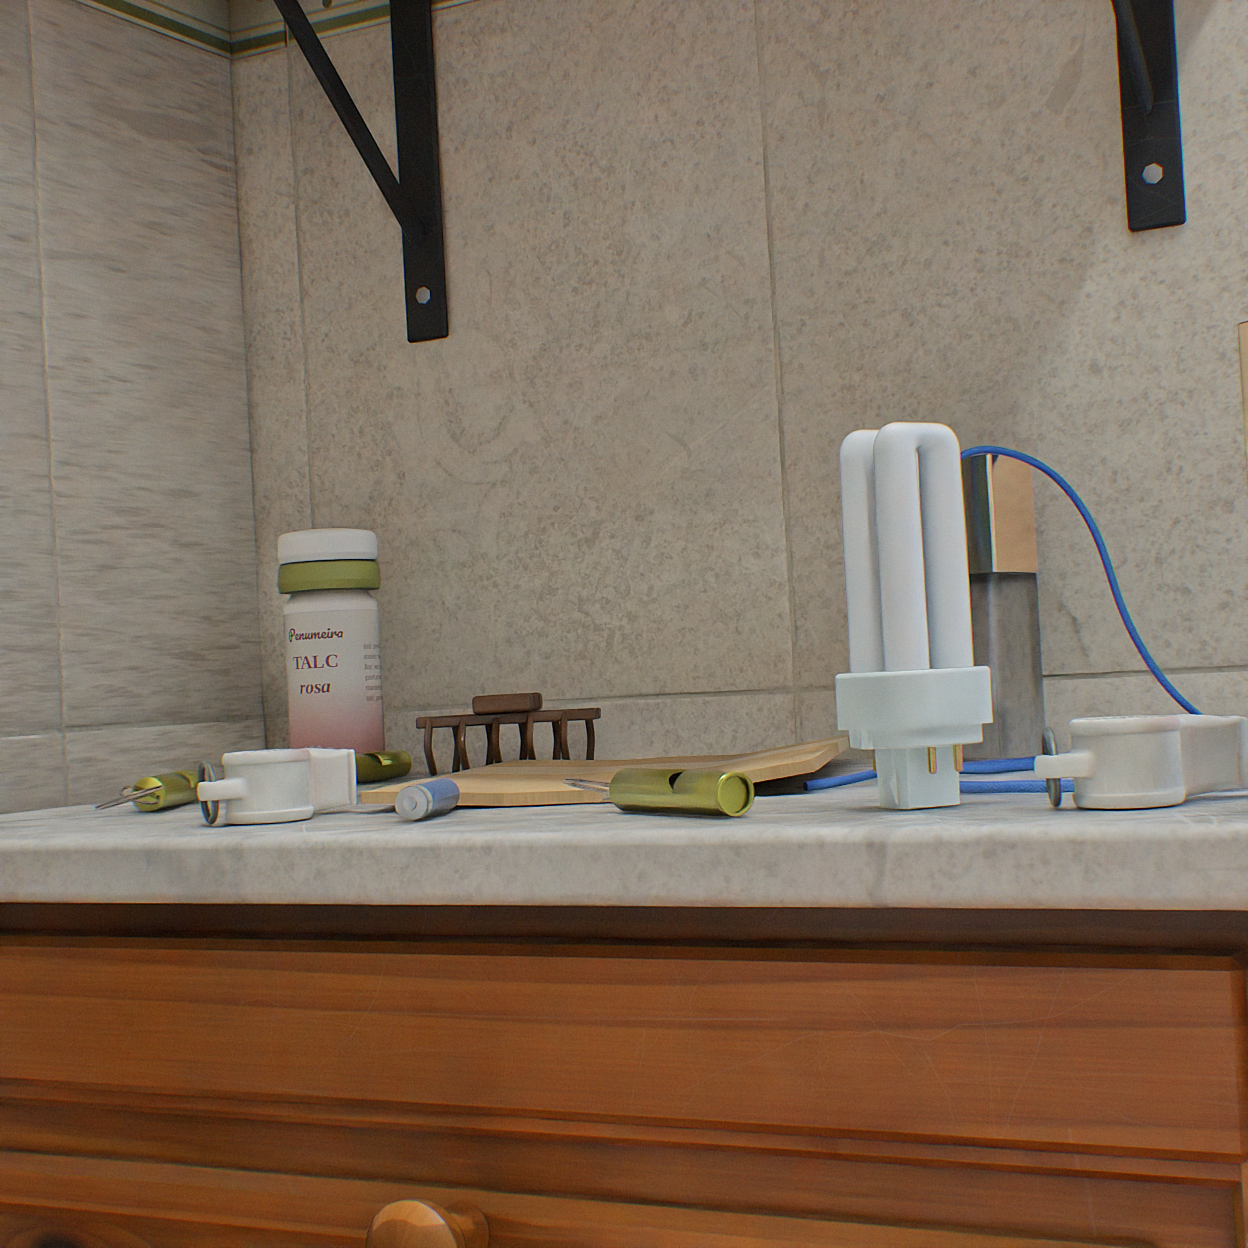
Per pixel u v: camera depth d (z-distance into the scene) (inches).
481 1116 22.15
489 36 36.64
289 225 38.81
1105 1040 18.75
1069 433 31.60
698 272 34.66
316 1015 23.07
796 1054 20.24
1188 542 30.73
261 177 39.12
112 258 36.10
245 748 38.52
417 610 37.46
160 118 37.47
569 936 22.37
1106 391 31.32
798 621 33.81
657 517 35.06
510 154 36.44
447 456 37.13
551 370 36.06
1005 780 23.28
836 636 33.48
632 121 35.25
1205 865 17.83
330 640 35.15
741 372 34.28
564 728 34.16
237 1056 23.62
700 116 34.62
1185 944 19.16
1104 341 31.33
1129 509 31.16
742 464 34.28
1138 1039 18.61
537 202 36.18
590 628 35.71
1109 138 31.28
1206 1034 18.31
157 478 36.80
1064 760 19.84
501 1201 22.05
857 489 21.46
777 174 33.94
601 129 35.55
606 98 35.49
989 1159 19.41
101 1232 25.14
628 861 20.58
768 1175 20.81
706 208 34.58
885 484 20.99
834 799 23.62
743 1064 20.52
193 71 38.39
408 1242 20.95
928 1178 19.98
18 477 33.77
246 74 39.28
